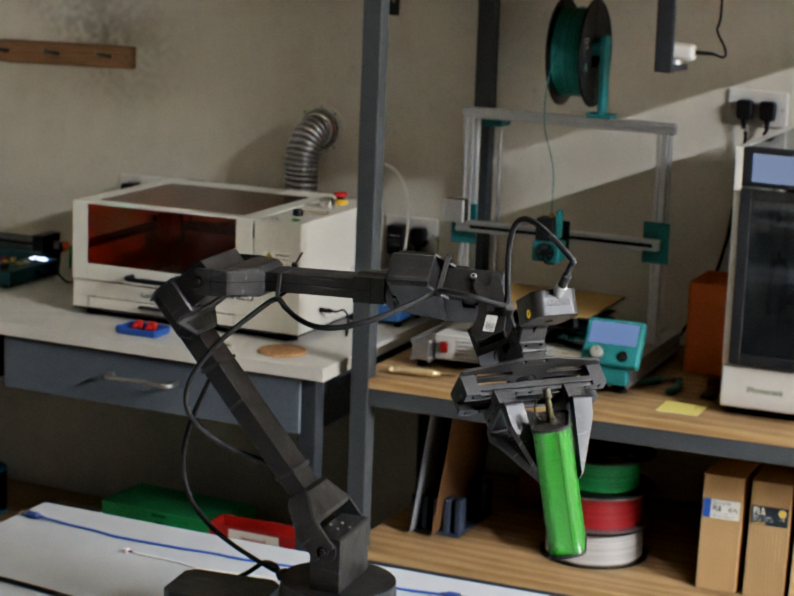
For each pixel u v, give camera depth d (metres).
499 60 3.872
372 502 4.153
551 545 1.773
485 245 3.907
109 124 4.262
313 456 3.459
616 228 3.832
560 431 1.749
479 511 3.719
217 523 3.729
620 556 3.439
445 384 3.404
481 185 3.878
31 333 3.639
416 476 4.027
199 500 4.162
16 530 2.385
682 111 3.738
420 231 3.972
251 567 2.119
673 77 3.733
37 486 4.436
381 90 3.334
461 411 1.825
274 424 2.029
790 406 3.214
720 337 3.529
